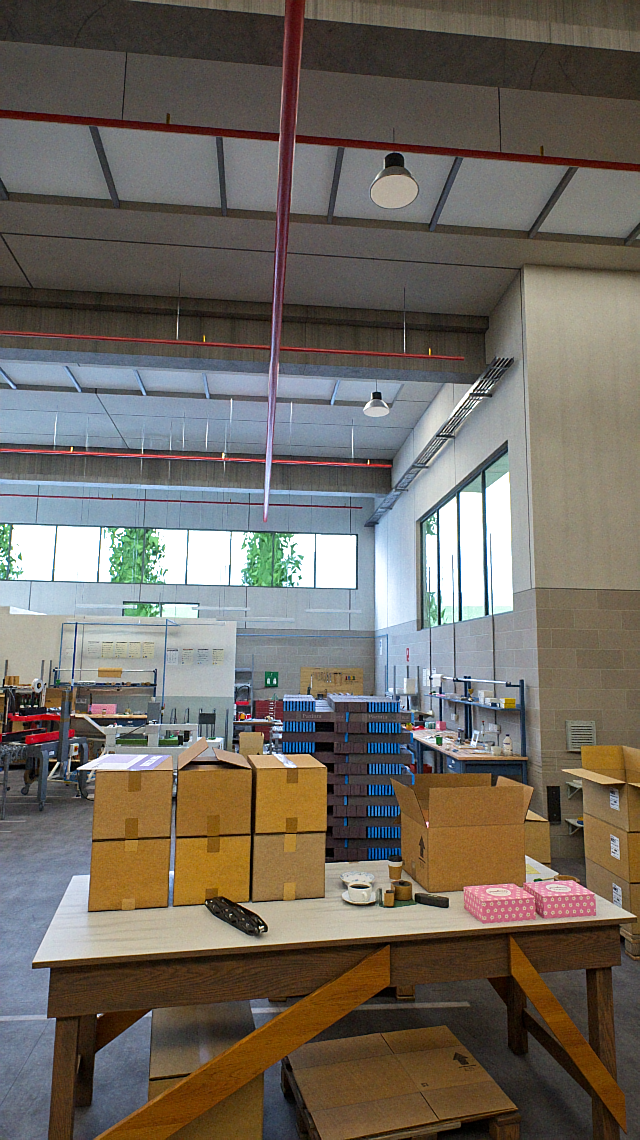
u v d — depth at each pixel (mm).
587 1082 2606
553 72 3999
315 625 15560
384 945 2327
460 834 2804
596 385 7000
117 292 7816
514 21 3810
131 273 7428
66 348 7708
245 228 6628
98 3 3621
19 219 6544
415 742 8496
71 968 2119
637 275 7245
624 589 6688
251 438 12840
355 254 7022
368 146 4451
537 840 4286
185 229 6658
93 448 13485
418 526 11787
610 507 6807
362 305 8019
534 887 2593
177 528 15681
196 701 11566
